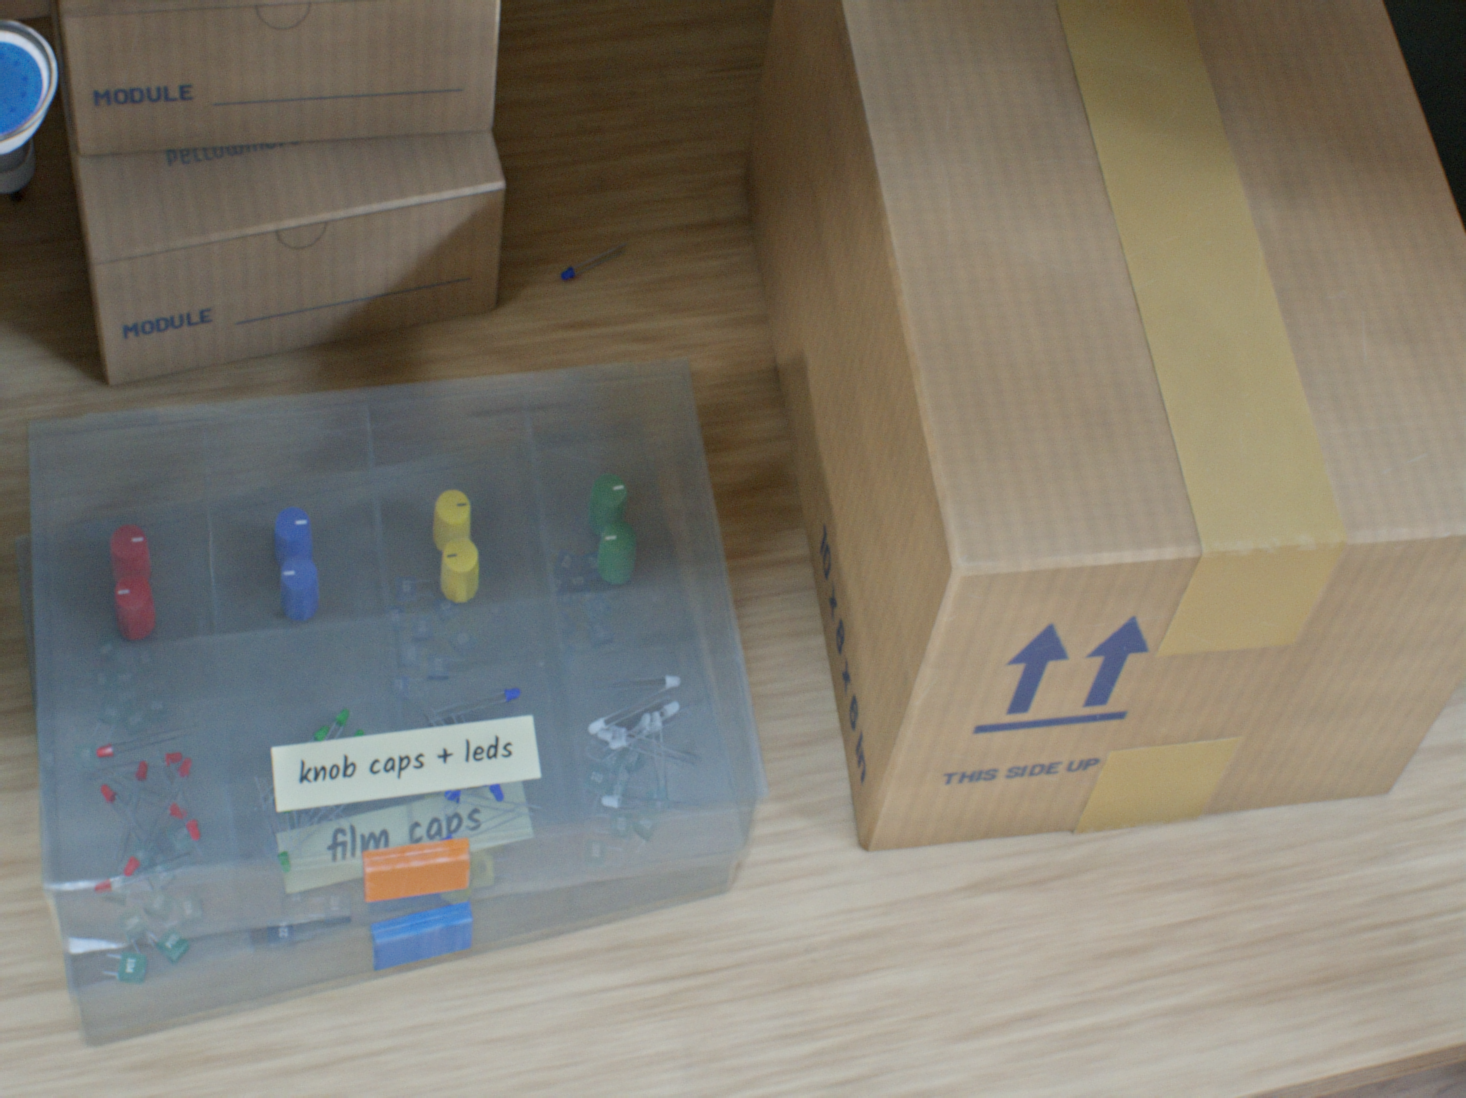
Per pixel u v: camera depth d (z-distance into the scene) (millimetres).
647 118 922
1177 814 798
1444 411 709
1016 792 764
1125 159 739
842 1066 743
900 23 753
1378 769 801
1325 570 690
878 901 773
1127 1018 765
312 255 809
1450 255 740
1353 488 689
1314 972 783
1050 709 725
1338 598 705
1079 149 738
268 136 804
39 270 846
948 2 761
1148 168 738
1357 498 688
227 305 814
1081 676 713
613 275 882
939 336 694
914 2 759
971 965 767
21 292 840
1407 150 760
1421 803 821
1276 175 745
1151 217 728
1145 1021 766
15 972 718
